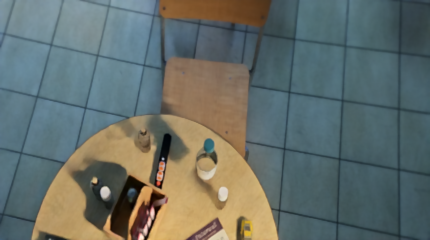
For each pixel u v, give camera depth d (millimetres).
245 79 1590
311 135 2011
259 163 1972
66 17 2260
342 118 2034
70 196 1143
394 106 2046
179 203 1130
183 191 1141
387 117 2029
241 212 1118
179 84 1591
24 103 2100
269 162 1972
